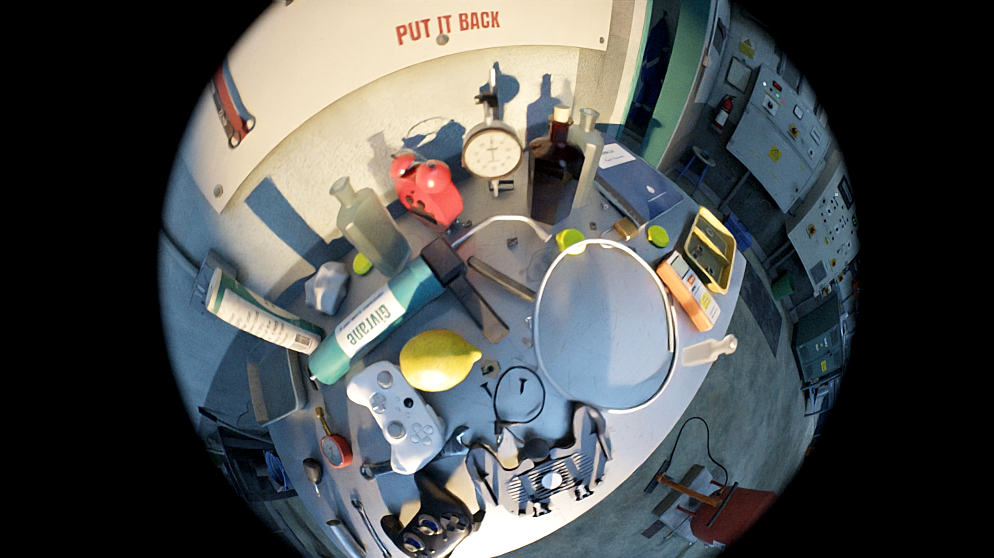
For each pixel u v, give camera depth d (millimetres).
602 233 351
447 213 301
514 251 350
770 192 841
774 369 756
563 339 283
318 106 150
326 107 169
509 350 279
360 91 188
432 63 219
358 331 233
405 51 171
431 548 91
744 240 1308
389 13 106
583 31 256
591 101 475
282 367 239
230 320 93
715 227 361
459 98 298
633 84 484
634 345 272
